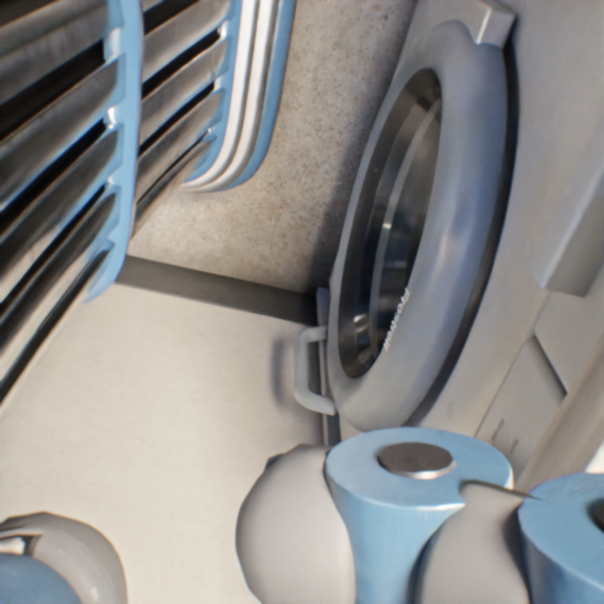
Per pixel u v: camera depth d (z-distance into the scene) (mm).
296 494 76
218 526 765
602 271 358
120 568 97
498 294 490
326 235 1197
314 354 1103
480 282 551
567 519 62
